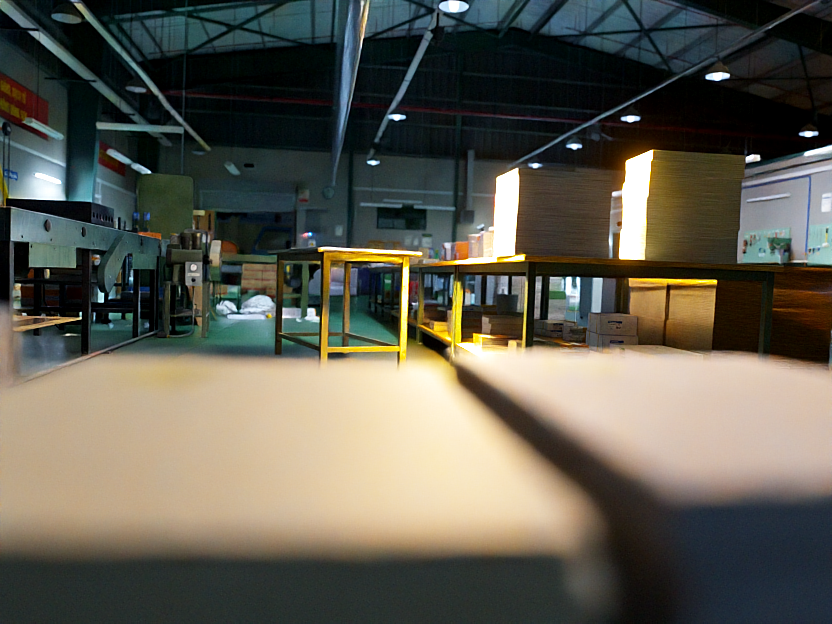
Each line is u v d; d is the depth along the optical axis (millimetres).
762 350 3452
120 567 239
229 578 243
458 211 22334
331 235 21805
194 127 21135
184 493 286
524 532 264
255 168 21352
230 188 20934
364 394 549
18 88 12311
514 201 3413
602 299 10056
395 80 21898
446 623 267
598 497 348
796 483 288
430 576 250
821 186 11500
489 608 253
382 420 451
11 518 249
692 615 286
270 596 245
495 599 253
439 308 8308
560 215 3410
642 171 3621
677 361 732
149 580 240
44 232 3918
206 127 21166
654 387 539
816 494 282
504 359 696
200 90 21074
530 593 254
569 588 256
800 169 12027
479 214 22438
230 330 7328
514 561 253
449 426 438
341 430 417
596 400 469
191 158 21062
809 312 4466
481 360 680
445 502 284
